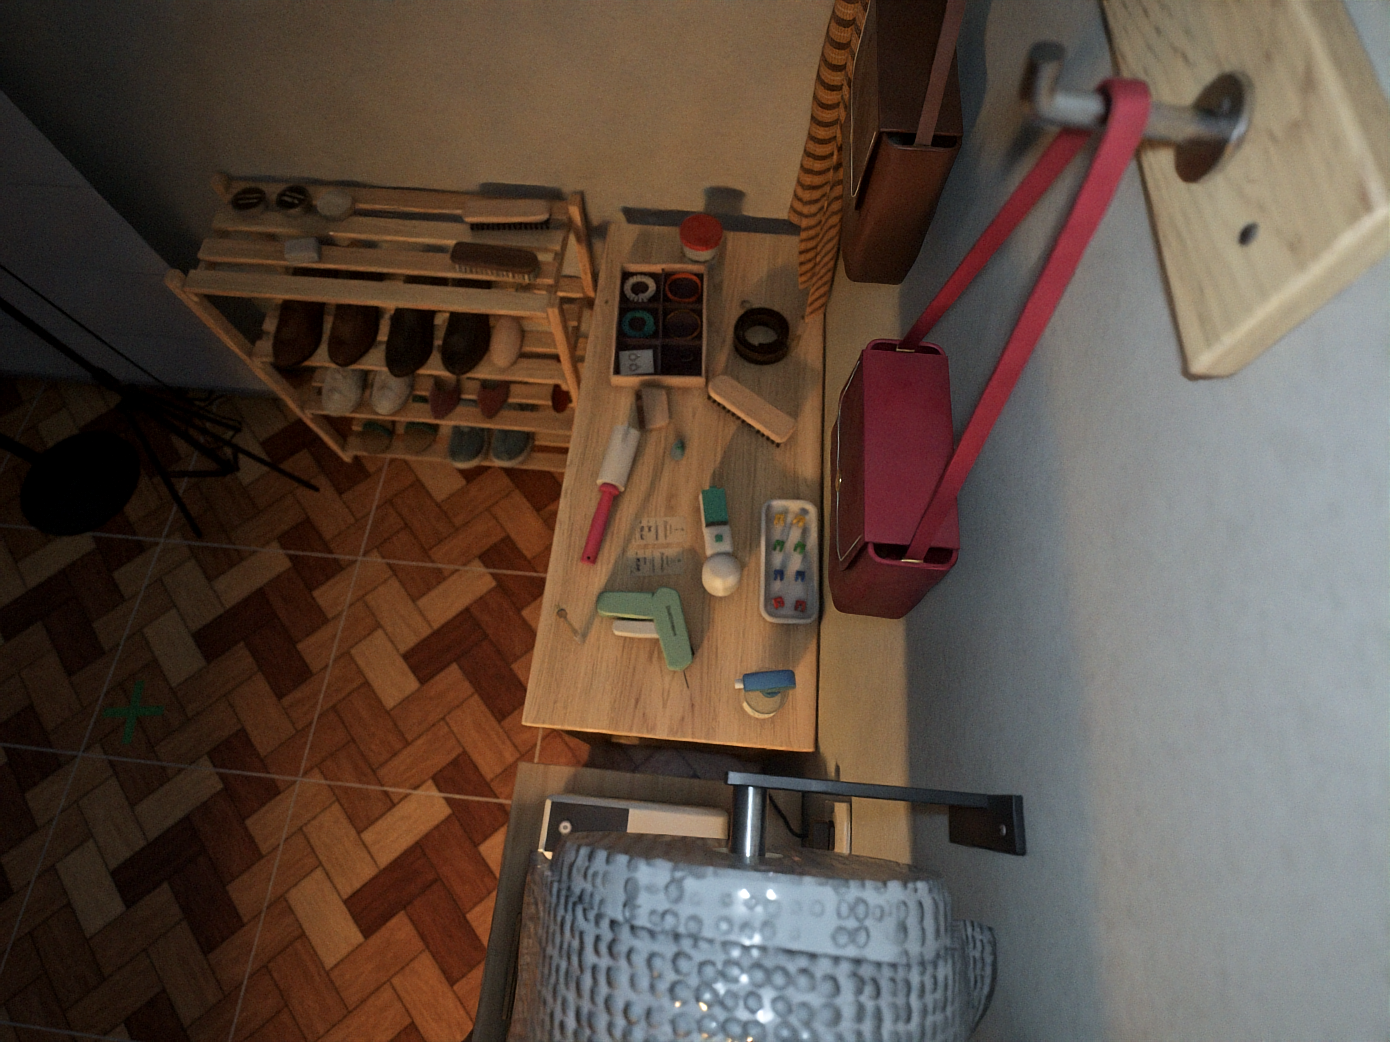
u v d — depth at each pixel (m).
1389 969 0.173
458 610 1.847
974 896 0.430
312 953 1.545
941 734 0.514
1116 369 0.326
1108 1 0.323
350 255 1.334
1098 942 0.299
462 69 1.155
